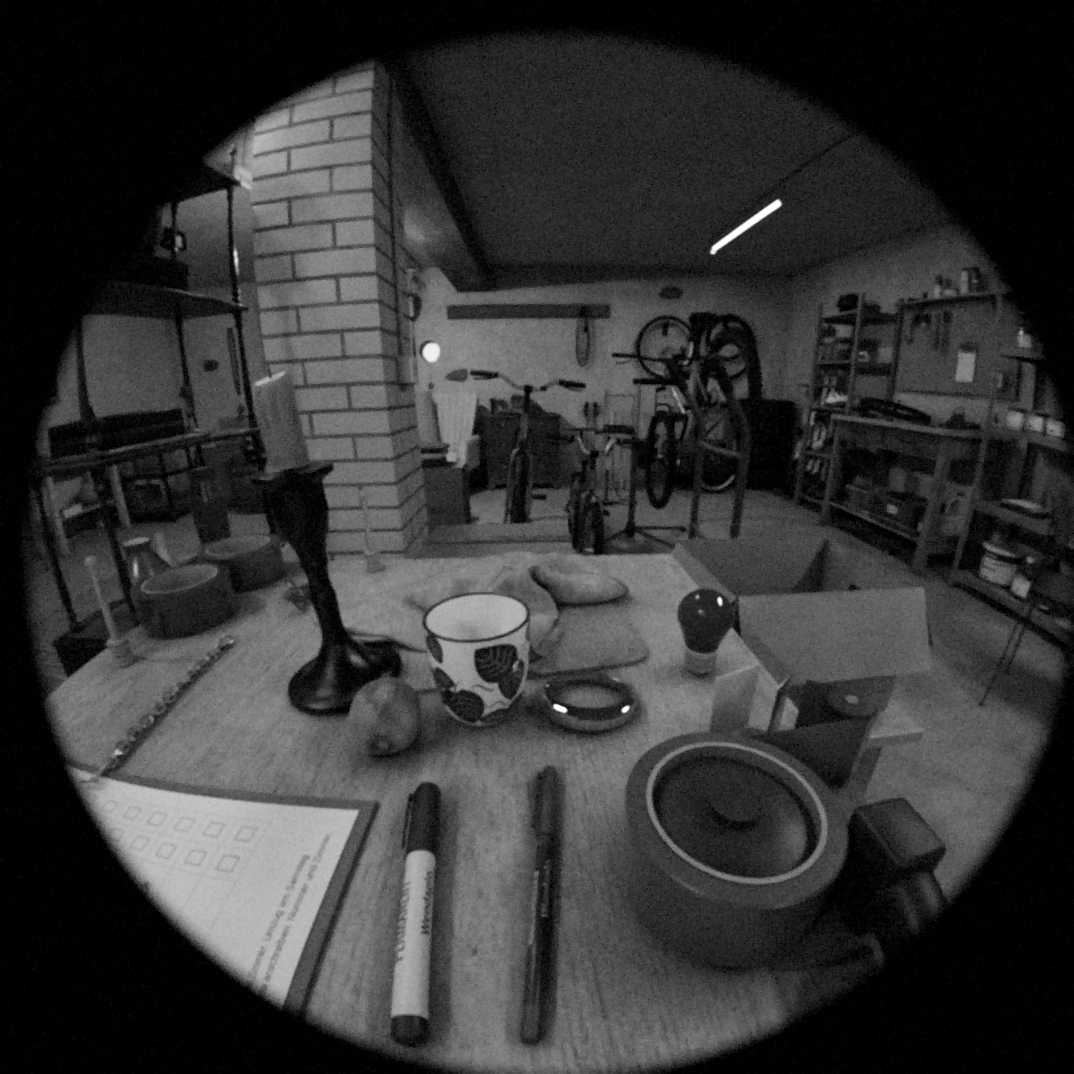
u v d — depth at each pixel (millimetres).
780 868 173
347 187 1126
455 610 350
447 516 2952
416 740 317
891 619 819
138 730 299
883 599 822
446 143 2088
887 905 159
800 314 4591
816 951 177
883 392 3483
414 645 423
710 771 224
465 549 1187
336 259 1191
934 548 2588
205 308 1184
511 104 1755
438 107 1744
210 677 379
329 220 1156
